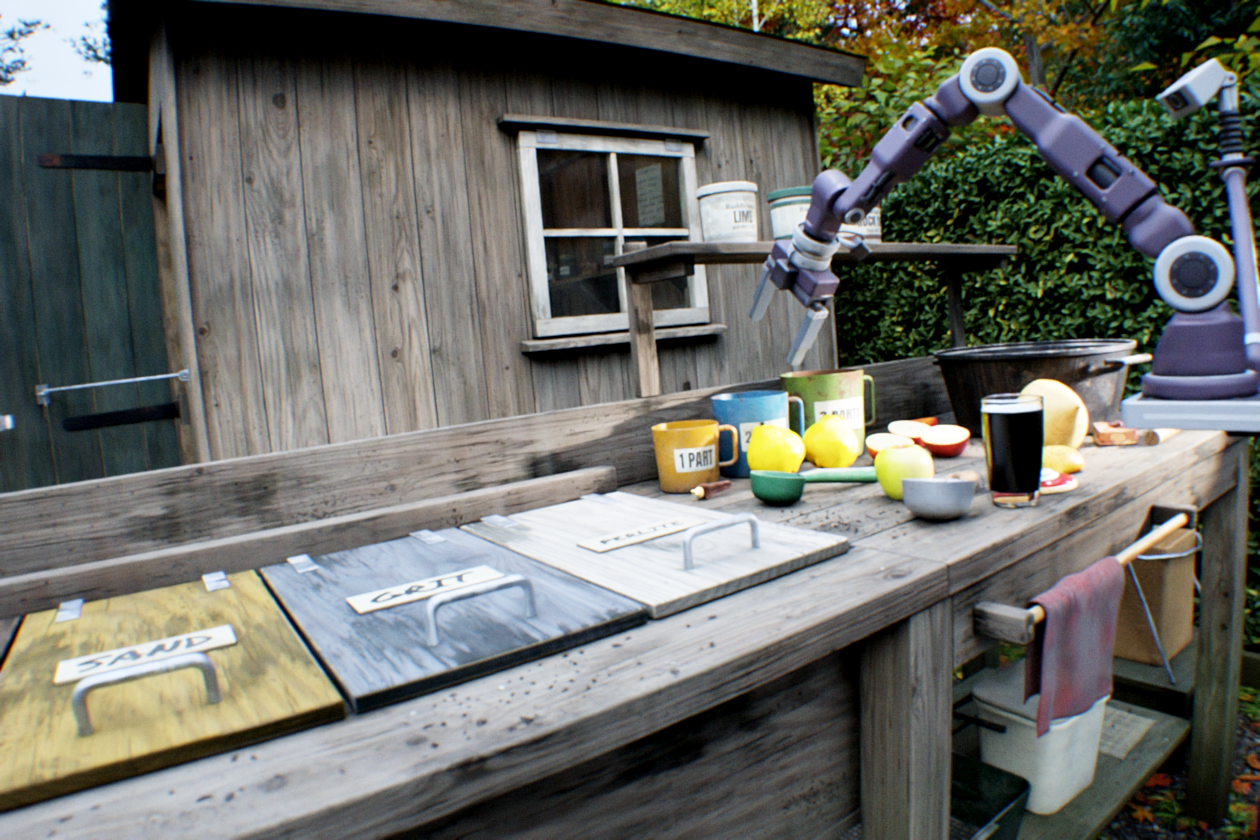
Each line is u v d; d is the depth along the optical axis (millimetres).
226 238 1638
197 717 494
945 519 873
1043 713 764
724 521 777
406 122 1860
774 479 1022
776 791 746
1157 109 2048
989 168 2481
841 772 802
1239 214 1000
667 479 1198
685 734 678
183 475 922
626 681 554
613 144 2173
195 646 622
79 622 712
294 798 420
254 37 1645
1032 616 729
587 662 595
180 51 1557
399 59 1841
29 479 1834
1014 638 732
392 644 617
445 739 486
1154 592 1670
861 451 1361
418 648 605
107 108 1961
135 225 2036
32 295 1843
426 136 1889
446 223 1929
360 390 1823
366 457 1055
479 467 1150
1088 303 2335
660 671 566
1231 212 1019
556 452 1221
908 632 717
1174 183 1996
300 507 1006
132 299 2036
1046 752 1204
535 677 574
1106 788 1265
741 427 1249
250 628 675
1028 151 2354
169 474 913
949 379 1452
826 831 794
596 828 627
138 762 444
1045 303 2481
